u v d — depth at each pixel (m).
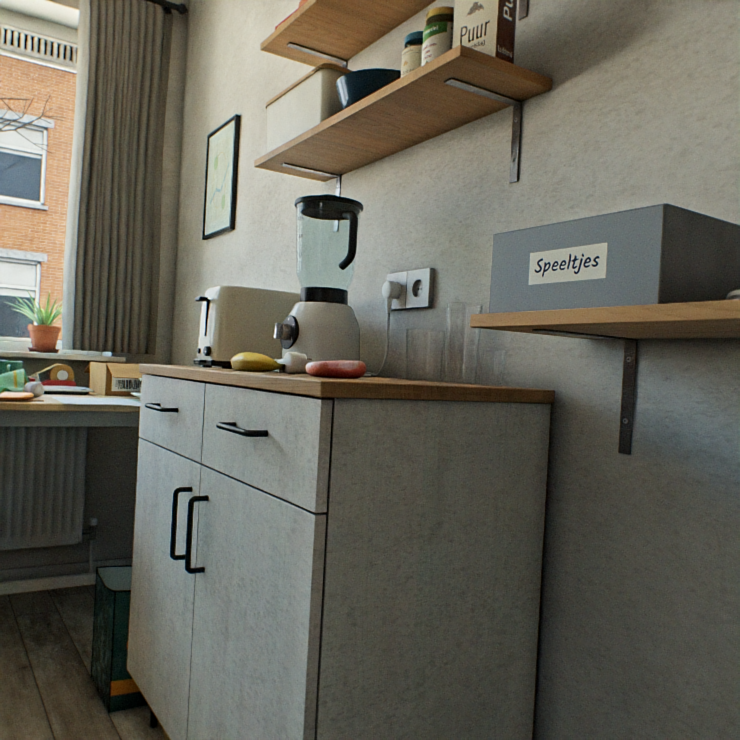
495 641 1.084
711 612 0.904
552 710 1.121
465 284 1.346
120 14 2.708
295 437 0.965
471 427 1.043
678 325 0.749
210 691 1.199
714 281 0.797
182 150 2.931
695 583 0.924
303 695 0.915
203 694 1.227
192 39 2.878
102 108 2.694
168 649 1.405
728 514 0.890
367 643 0.958
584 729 1.066
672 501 0.957
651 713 0.971
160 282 2.919
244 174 2.332
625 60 1.053
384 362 1.523
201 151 2.721
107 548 2.844
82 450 2.658
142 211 2.788
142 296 2.805
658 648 0.966
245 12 2.386
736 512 0.882
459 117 1.328
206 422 1.271
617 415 1.039
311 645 0.913
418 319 1.471
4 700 1.753
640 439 1.004
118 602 1.719
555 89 1.170
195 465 1.312
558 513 1.127
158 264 2.855
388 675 0.978
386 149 1.546
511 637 1.102
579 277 0.829
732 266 0.817
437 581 1.019
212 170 2.570
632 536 1.009
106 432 2.826
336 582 0.928
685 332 0.843
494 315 0.921
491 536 1.072
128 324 2.777
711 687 0.900
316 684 0.919
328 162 1.668
